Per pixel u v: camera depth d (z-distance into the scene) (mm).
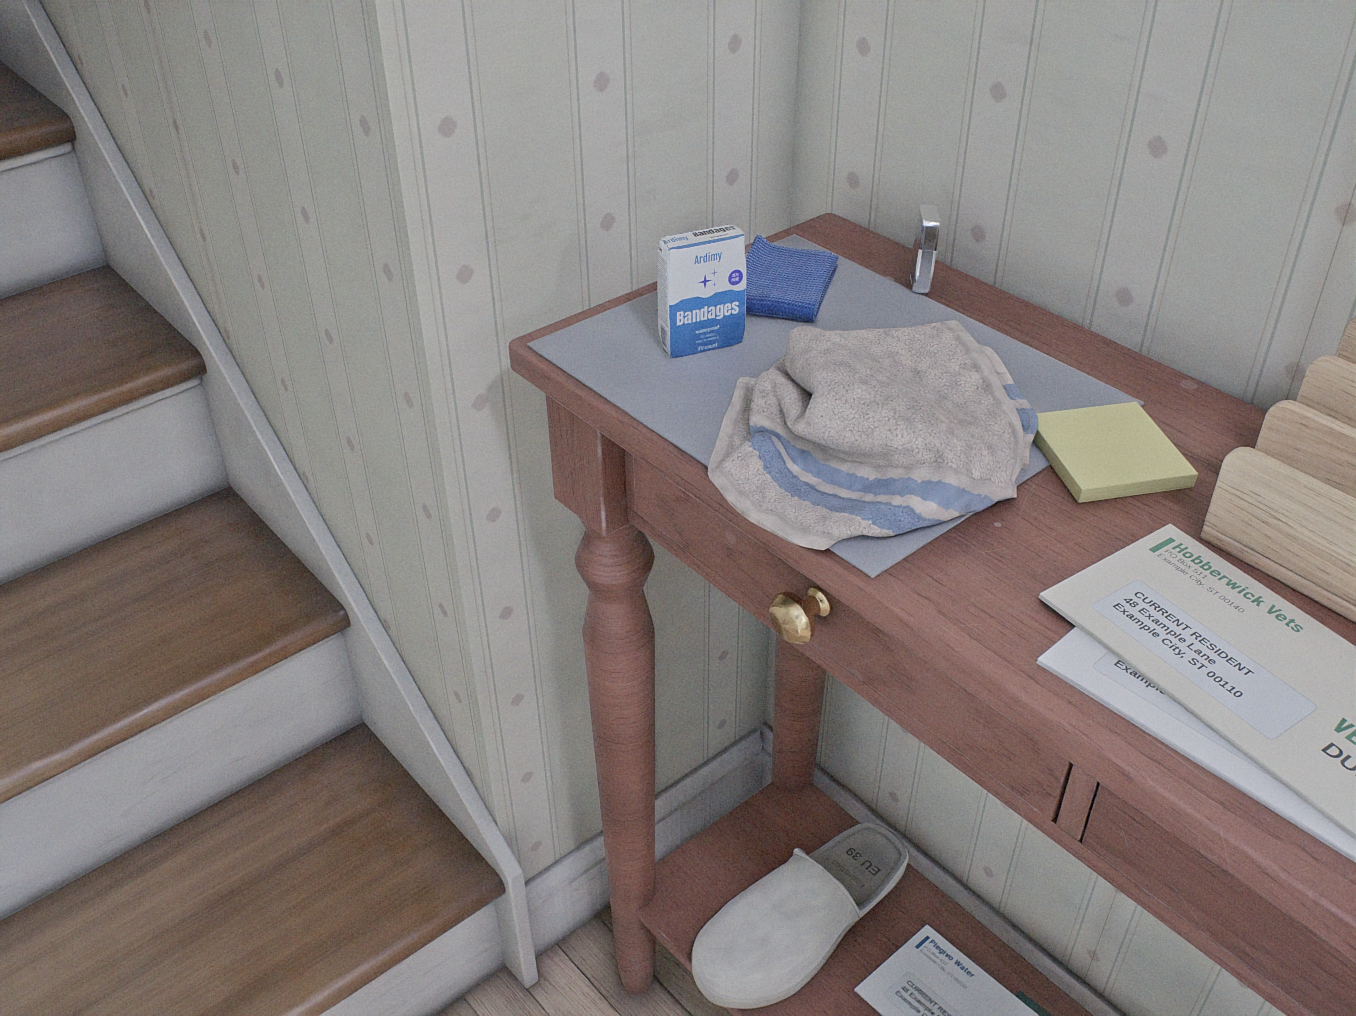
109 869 1255
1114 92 816
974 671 632
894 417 707
